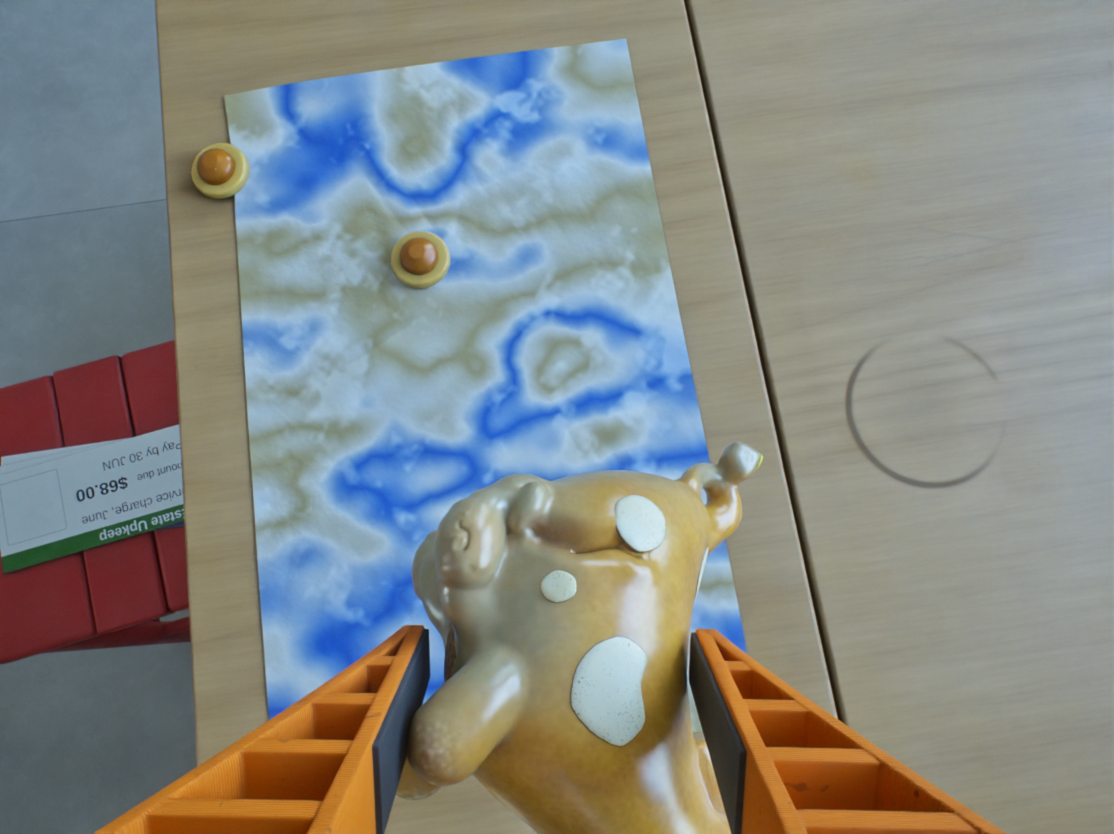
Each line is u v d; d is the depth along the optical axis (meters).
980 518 0.414
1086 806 0.385
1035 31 0.474
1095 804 0.386
